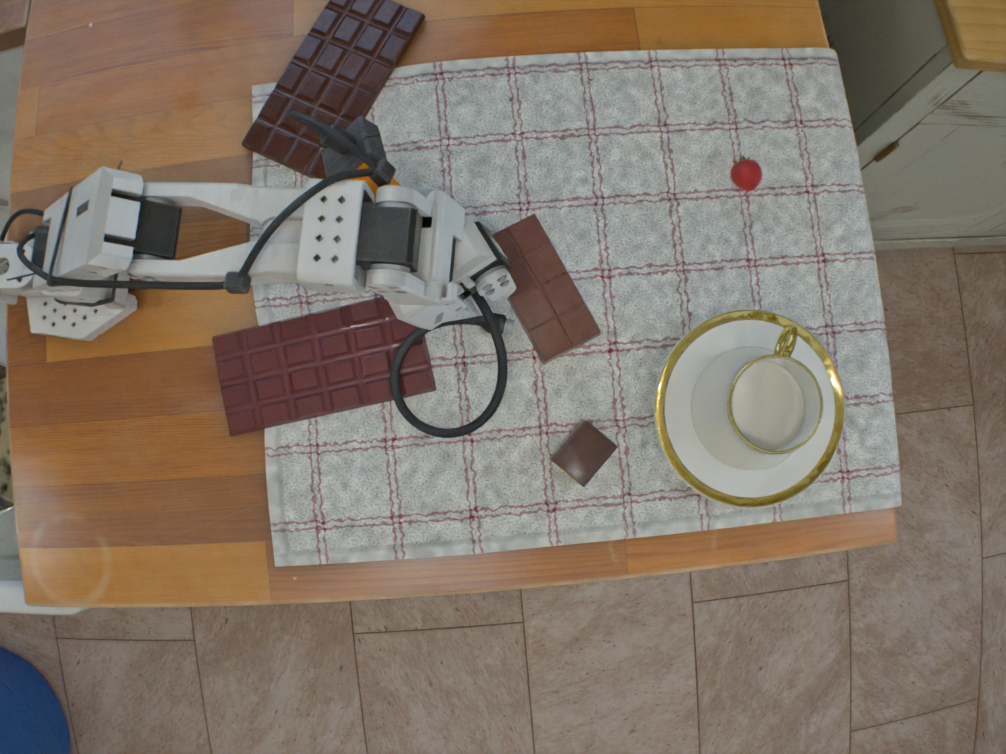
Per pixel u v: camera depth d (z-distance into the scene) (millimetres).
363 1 647
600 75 648
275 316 634
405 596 621
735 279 633
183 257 643
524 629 1489
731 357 597
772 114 645
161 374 636
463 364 630
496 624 1490
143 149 651
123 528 626
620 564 621
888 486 618
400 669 1483
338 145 484
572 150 643
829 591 1487
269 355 622
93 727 1475
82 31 662
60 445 632
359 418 627
